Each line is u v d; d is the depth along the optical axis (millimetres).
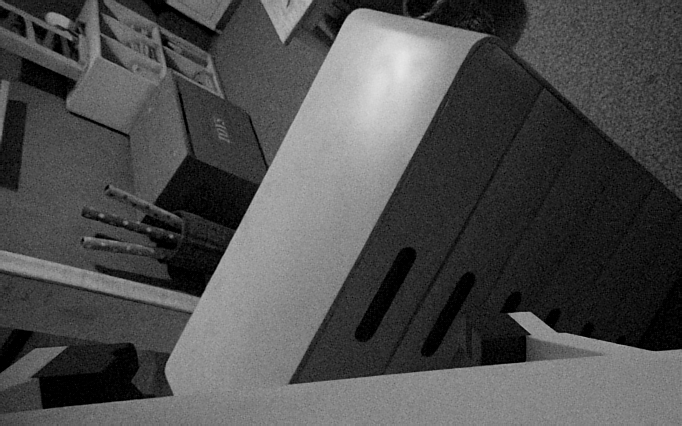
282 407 57
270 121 3198
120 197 2363
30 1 3702
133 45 3455
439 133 834
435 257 925
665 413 56
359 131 933
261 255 1022
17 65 3105
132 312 2444
